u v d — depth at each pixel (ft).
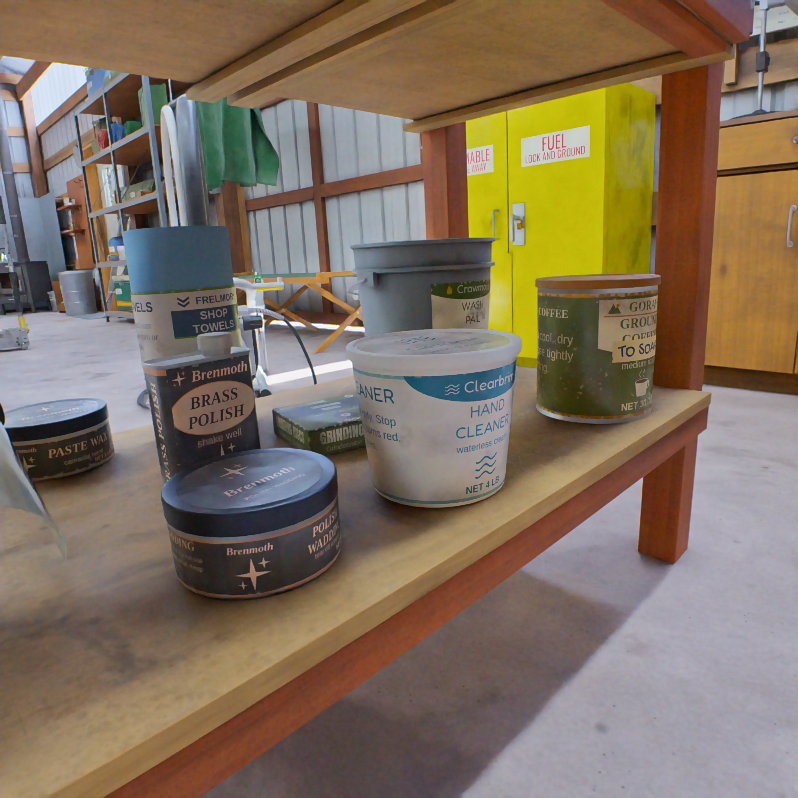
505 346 1.526
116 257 18.587
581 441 2.096
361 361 1.548
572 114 6.822
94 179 22.642
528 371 3.331
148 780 0.875
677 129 2.544
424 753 1.939
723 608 2.612
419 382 1.482
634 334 2.207
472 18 1.922
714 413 5.592
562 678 2.251
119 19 1.744
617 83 2.622
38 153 27.626
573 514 1.805
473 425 1.539
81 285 23.345
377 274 2.875
